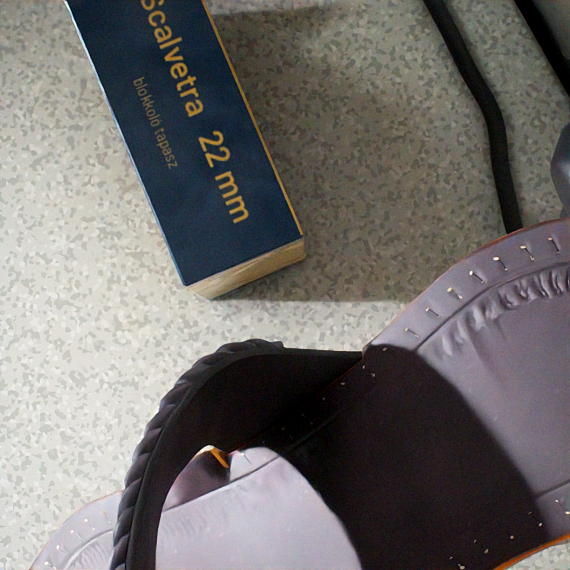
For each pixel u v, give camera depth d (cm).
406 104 56.1
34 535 55.6
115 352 55.9
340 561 37.0
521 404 33.7
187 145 46.1
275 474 38.4
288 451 38.2
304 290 55.8
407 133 56.0
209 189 46.0
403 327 35.8
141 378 55.8
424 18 56.3
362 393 36.6
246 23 56.4
